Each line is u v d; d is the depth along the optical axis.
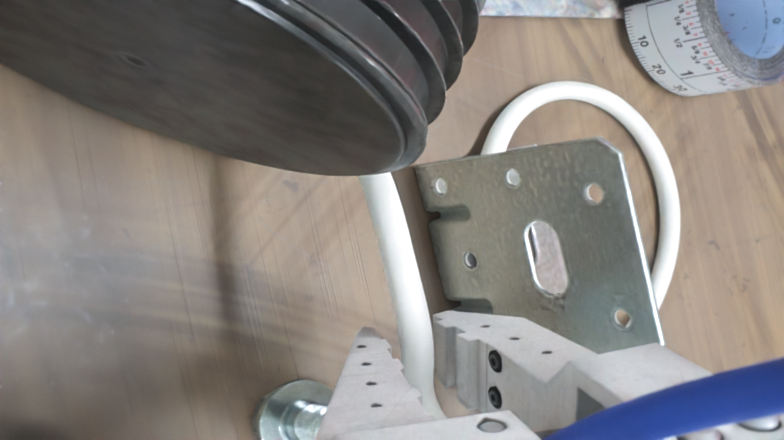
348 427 0.160
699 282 0.354
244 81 0.168
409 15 0.156
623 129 0.338
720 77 0.329
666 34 0.326
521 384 0.182
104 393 0.227
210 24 0.147
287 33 0.139
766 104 0.387
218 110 0.192
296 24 0.139
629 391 0.150
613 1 0.337
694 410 0.061
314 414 0.232
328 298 0.264
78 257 0.226
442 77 0.167
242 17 0.139
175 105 0.199
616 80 0.338
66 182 0.226
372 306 0.272
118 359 0.230
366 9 0.148
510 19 0.312
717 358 0.356
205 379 0.242
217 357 0.244
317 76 0.153
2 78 0.220
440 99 0.176
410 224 0.282
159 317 0.236
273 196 0.257
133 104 0.210
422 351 0.200
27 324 0.219
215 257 0.246
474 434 0.145
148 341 0.234
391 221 0.202
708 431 0.136
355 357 0.192
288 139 0.194
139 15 0.154
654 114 0.348
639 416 0.066
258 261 0.253
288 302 0.257
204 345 0.242
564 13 0.322
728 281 0.364
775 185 0.386
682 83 0.340
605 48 0.336
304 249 0.261
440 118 0.292
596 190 0.327
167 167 0.241
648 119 0.346
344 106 0.162
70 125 0.228
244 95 0.176
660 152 0.338
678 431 0.063
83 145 0.229
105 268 0.230
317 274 0.263
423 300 0.199
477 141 0.299
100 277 0.229
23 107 0.222
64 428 0.221
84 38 0.176
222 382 0.244
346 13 0.145
